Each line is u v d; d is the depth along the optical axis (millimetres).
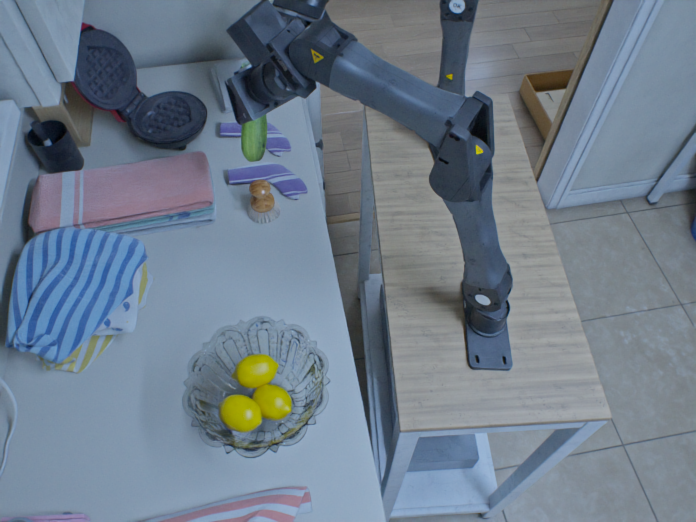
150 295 1111
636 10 1663
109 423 969
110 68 1285
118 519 884
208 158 1318
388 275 1105
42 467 927
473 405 959
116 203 1133
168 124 1311
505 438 1869
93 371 1022
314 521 884
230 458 937
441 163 735
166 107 1334
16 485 912
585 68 1978
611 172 2295
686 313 2139
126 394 998
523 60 2981
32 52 618
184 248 1175
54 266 1023
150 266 1149
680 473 1810
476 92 725
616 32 1770
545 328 1042
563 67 2950
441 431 959
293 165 1308
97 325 988
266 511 862
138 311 1091
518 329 1041
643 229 2359
